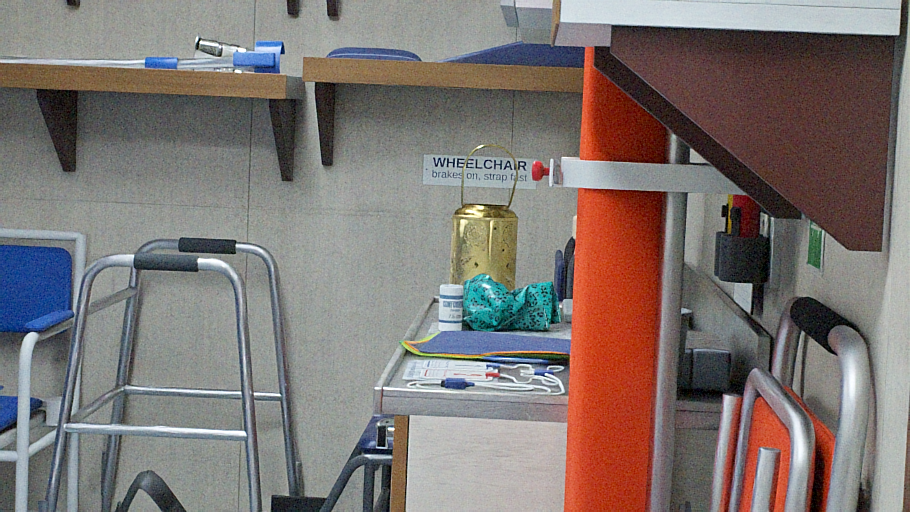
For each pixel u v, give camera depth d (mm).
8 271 4245
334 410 4334
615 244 2199
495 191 4279
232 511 4363
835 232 1636
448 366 2662
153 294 4333
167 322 4337
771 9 1606
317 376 4330
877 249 1636
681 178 2176
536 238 4283
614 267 2201
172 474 4363
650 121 2205
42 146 4319
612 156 2190
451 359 2766
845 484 1655
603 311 2199
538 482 2384
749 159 1635
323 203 4299
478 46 4256
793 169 1634
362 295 4311
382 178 4289
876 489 1655
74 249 4334
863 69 1625
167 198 4315
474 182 4277
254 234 4312
